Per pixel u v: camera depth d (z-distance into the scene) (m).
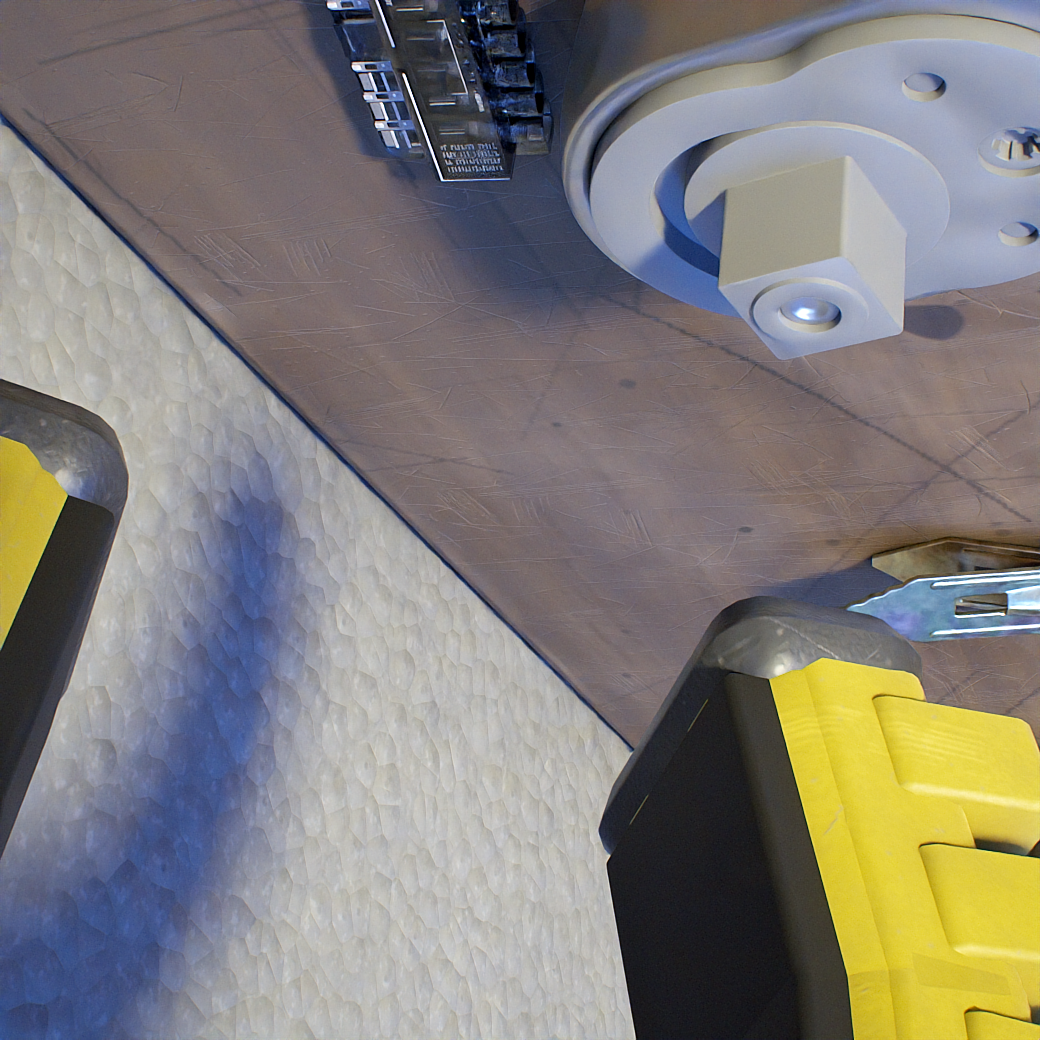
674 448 0.246
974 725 0.114
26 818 0.200
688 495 0.256
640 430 0.243
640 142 0.159
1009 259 0.166
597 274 0.215
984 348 0.219
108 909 0.210
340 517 0.263
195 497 0.233
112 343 0.222
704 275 0.174
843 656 0.115
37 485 0.102
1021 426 0.232
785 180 0.158
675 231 0.172
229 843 0.232
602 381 0.234
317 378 0.241
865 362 0.224
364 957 0.256
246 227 0.215
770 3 0.150
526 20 0.180
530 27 0.182
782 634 0.114
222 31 0.187
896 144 0.154
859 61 0.147
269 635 0.244
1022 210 0.160
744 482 0.251
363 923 0.257
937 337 0.218
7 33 0.191
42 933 0.200
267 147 0.202
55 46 0.192
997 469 0.241
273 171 0.206
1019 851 0.113
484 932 0.287
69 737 0.207
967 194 0.159
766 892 0.103
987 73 0.147
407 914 0.267
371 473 0.261
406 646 0.275
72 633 0.100
